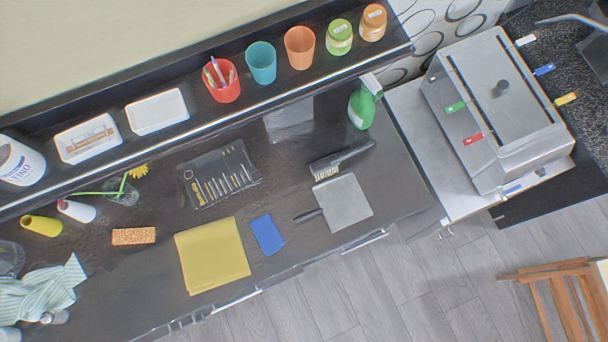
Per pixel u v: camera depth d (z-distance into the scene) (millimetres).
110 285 1259
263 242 1269
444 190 1438
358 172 1341
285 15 983
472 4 1370
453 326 2072
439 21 1381
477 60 1304
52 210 1323
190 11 877
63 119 977
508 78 1286
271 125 1324
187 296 1247
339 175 1339
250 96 995
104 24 816
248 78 1007
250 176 1332
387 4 1057
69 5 746
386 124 1383
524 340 2051
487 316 2083
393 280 2134
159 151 961
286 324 2085
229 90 936
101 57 892
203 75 928
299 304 2110
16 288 1222
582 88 1422
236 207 1317
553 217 2208
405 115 1513
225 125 976
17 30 750
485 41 1321
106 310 1240
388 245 2181
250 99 993
